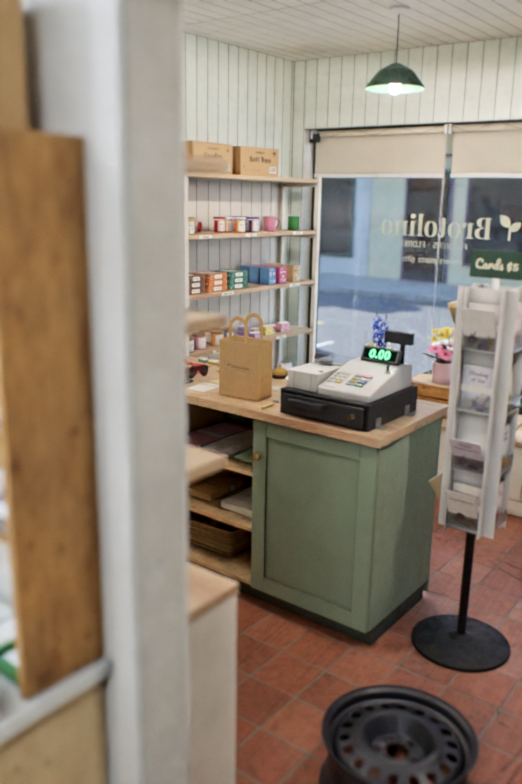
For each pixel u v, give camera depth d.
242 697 2.712
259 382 3.178
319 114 5.114
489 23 3.948
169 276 1.298
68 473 1.321
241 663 2.913
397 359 3.001
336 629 3.137
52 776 1.414
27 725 1.317
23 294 1.185
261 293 5.277
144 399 1.300
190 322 1.512
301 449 2.992
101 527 1.406
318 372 2.955
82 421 1.327
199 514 3.801
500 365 2.672
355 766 2.386
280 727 2.560
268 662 2.925
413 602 3.333
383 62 4.759
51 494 1.299
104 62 1.149
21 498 1.249
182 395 1.381
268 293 5.342
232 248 4.942
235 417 3.906
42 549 1.303
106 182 1.196
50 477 1.291
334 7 3.689
